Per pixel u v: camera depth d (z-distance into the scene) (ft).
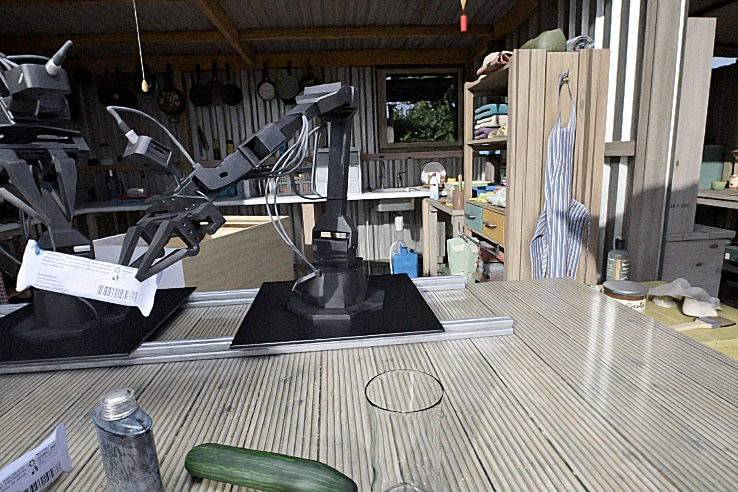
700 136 5.573
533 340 2.517
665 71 5.026
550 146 5.856
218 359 2.433
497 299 3.245
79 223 12.838
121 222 12.869
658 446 1.570
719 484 1.373
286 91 12.267
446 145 12.921
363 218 13.438
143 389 2.130
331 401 1.970
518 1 8.898
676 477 1.415
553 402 1.886
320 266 2.925
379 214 13.536
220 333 2.805
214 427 1.804
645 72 5.171
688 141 5.574
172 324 2.993
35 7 8.141
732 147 11.285
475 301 3.222
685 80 5.398
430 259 11.384
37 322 2.681
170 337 2.768
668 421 1.712
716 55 10.757
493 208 6.785
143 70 11.701
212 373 2.273
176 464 1.584
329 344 2.494
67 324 2.632
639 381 2.020
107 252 6.000
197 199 1.701
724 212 11.663
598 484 1.406
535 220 6.156
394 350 2.464
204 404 1.980
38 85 1.431
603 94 5.850
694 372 2.073
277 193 11.467
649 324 2.666
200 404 1.981
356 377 2.178
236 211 13.153
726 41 10.632
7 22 8.689
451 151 13.075
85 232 12.830
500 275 7.306
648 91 5.143
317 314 2.678
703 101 5.475
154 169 1.753
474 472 1.490
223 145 12.632
